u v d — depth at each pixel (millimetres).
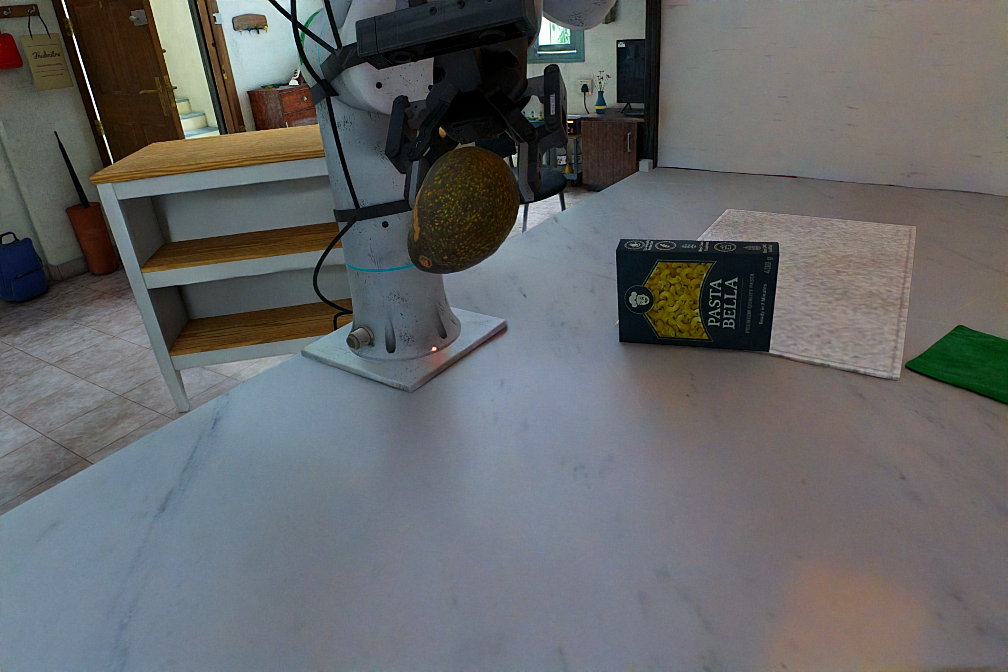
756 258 741
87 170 3881
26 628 495
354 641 470
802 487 583
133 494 641
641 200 1470
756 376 760
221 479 654
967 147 1347
